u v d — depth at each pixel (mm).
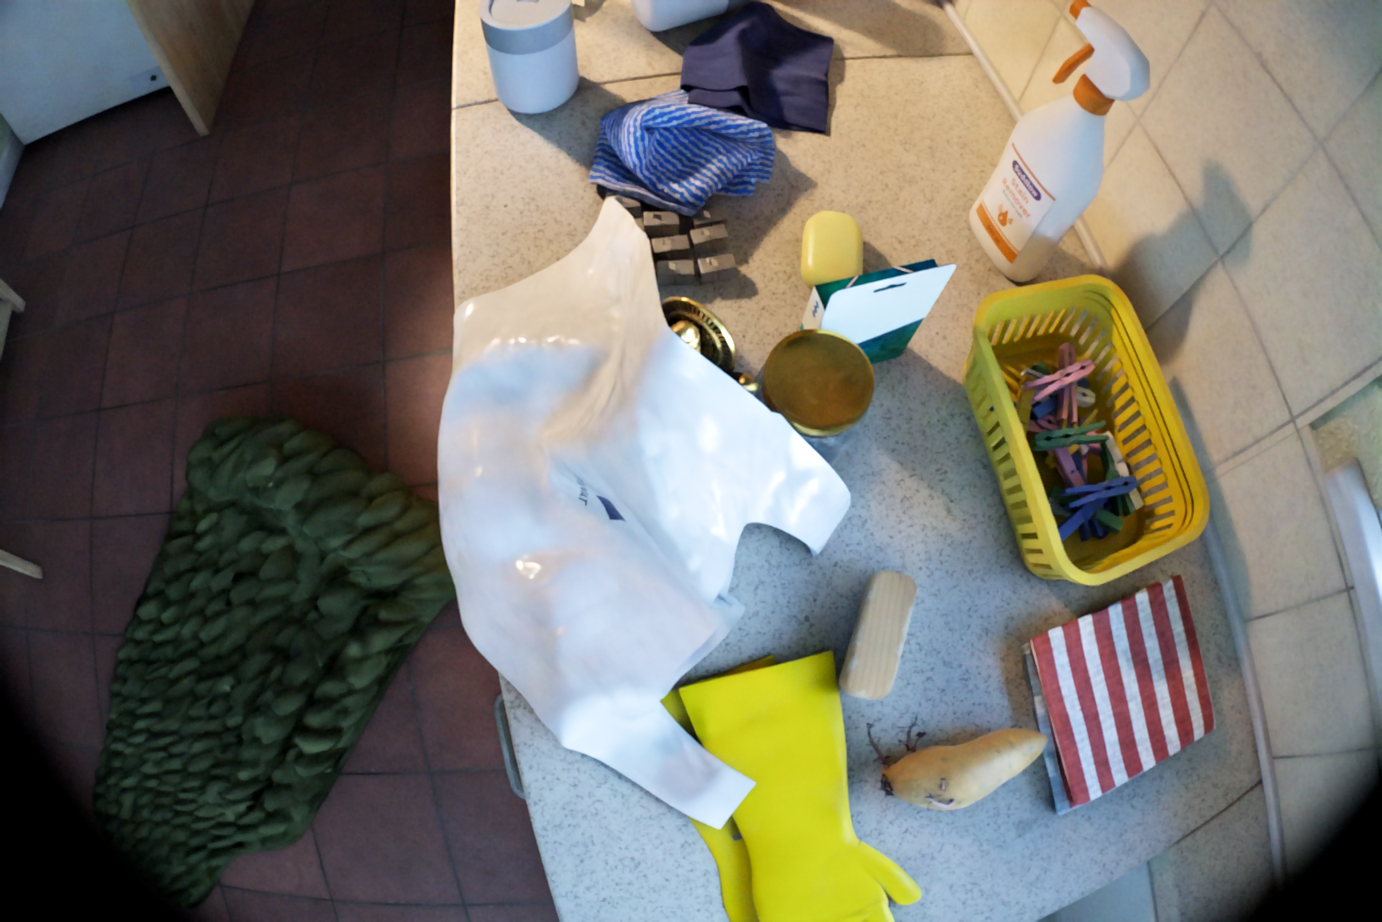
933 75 790
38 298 1523
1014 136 576
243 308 1572
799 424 458
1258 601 466
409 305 1610
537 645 458
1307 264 405
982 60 799
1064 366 573
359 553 1232
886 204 689
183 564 1213
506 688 459
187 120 1882
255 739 1036
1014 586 515
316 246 1673
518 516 510
